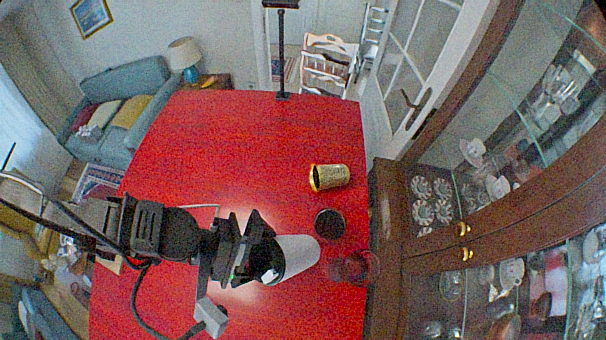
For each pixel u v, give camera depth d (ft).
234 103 2.545
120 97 5.015
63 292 2.637
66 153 4.974
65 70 3.522
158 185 1.897
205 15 3.262
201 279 0.603
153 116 4.004
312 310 1.408
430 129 1.719
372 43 7.462
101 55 3.626
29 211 0.252
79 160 5.420
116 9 2.353
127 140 3.438
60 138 3.823
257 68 4.710
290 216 1.812
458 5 0.979
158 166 2.018
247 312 1.373
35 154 2.959
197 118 2.401
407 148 2.579
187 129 2.303
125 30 3.105
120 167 4.864
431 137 1.708
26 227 1.961
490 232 0.818
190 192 1.880
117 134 4.185
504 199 0.742
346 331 1.310
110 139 4.108
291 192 1.930
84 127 3.804
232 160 2.085
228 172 2.011
